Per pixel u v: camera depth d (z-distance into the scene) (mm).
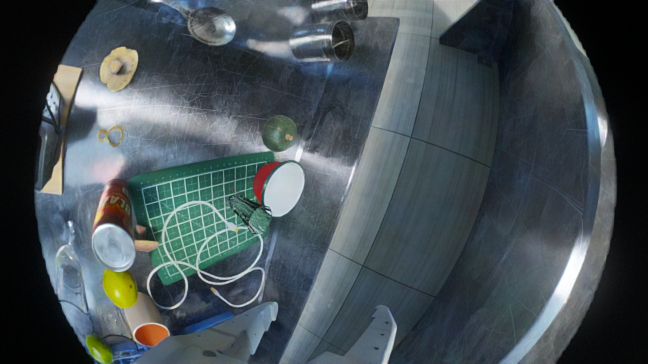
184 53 162
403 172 376
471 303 158
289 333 470
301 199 460
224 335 51
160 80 152
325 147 436
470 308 153
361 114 398
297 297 457
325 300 445
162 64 142
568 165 51
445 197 332
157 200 203
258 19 225
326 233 425
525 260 91
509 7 82
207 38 175
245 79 270
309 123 456
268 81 312
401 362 231
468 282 203
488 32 184
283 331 481
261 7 214
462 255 287
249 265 441
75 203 68
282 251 483
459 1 265
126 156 144
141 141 160
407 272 358
